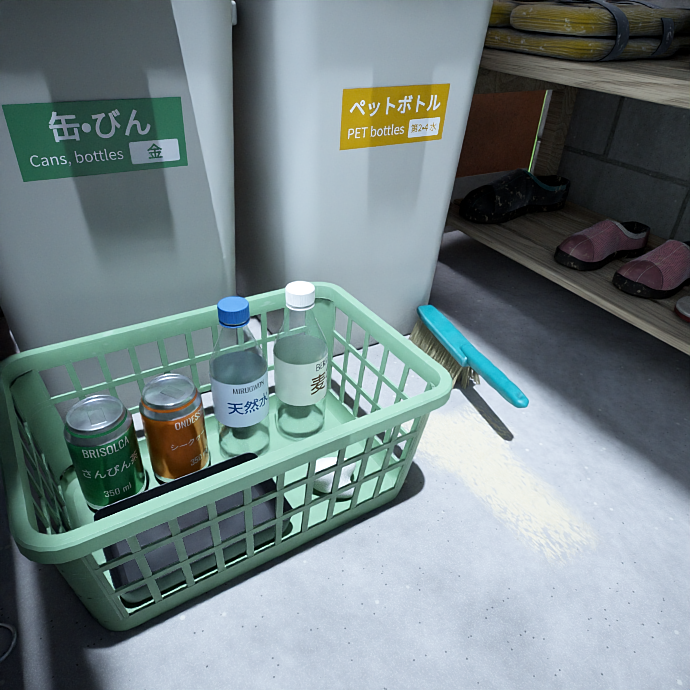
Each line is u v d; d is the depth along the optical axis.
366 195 0.736
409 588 0.543
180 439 0.591
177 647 0.487
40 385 0.574
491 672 0.479
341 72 0.627
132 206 0.595
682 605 0.539
